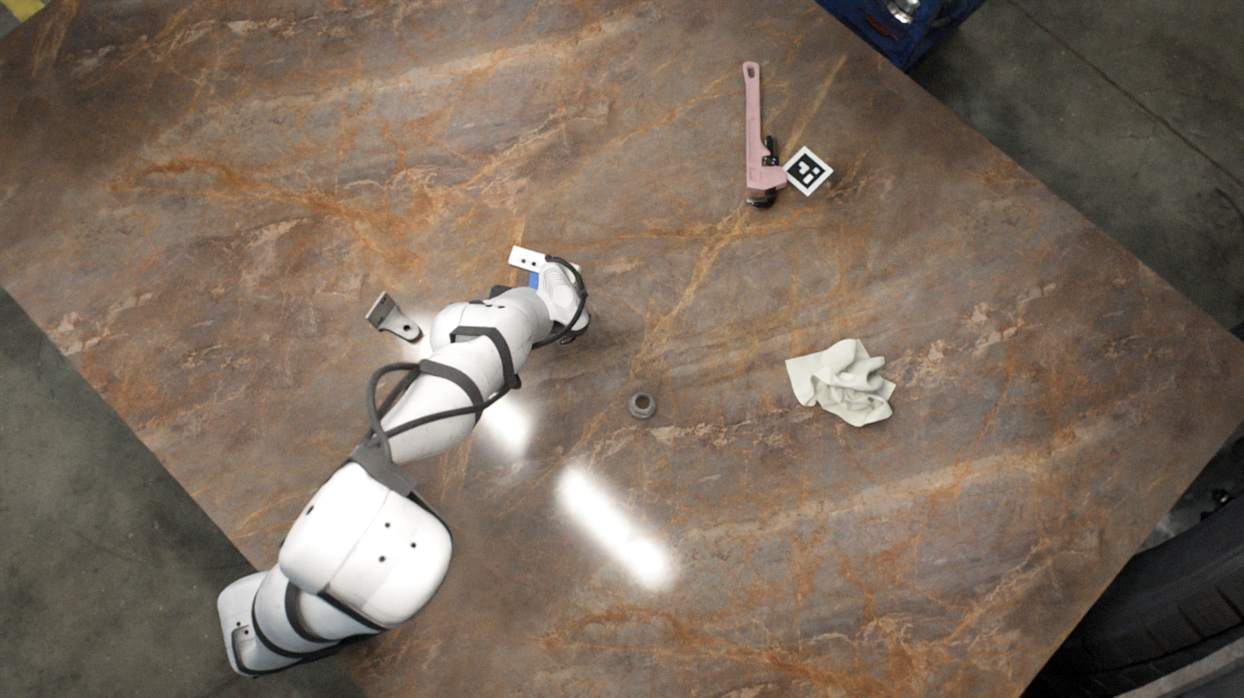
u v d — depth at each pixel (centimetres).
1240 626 116.6
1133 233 230.9
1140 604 125.9
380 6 149.8
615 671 122.1
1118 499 128.4
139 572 208.0
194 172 141.7
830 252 138.3
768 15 149.5
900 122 144.3
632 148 143.0
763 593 124.8
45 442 215.9
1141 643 125.3
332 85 145.8
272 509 127.8
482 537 126.8
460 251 138.3
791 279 137.2
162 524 210.9
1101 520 127.6
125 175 141.5
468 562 125.9
